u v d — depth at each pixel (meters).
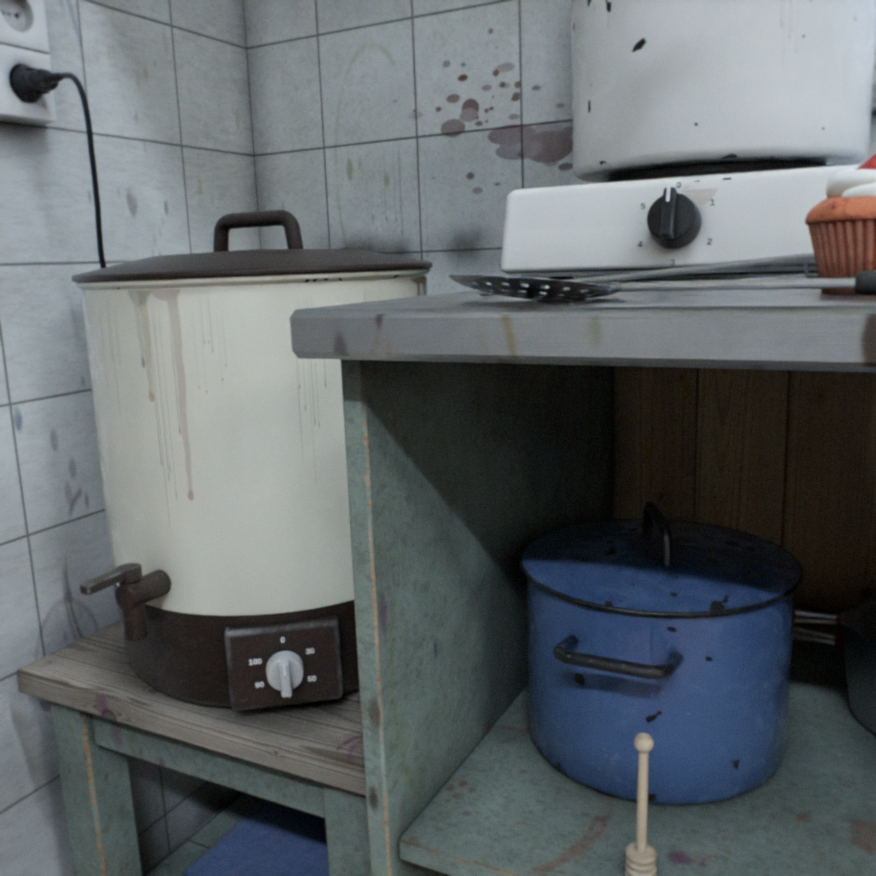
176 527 0.778
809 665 0.870
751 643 0.635
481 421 0.722
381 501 0.583
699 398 1.021
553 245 0.682
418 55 1.121
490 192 1.112
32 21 0.895
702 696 0.632
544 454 0.862
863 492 0.958
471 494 0.712
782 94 0.631
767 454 0.998
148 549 0.799
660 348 0.422
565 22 1.027
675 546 0.723
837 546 0.981
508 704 0.814
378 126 1.167
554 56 1.041
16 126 0.922
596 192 0.670
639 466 1.071
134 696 0.857
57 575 1.003
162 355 0.747
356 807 0.760
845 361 0.385
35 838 0.995
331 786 0.769
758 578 0.664
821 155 0.655
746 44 0.625
